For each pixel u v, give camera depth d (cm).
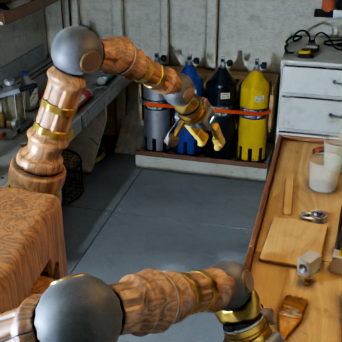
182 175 410.4
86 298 63.1
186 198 382.0
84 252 328.5
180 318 75.2
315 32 396.5
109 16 426.3
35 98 350.5
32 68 423.0
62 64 109.2
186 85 132.3
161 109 404.4
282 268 156.3
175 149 417.6
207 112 140.5
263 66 381.3
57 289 64.1
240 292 87.0
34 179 115.9
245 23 405.1
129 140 446.2
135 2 417.5
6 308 90.6
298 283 150.7
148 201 378.5
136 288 69.4
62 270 115.2
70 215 363.3
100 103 364.7
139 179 405.1
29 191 111.9
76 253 327.6
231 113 391.3
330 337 133.4
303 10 392.6
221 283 83.4
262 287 149.3
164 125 410.2
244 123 394.1
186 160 408.8
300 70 350.3
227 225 353.3
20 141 310.9
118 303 65.9
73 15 427.7
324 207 184.3
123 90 441.5
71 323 61.8
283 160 213.8
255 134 394.5
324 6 382.4
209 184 398.9
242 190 391.5
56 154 117.3
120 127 451.4
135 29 425.6
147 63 122.2
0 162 288.8
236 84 404.4
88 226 352.2
